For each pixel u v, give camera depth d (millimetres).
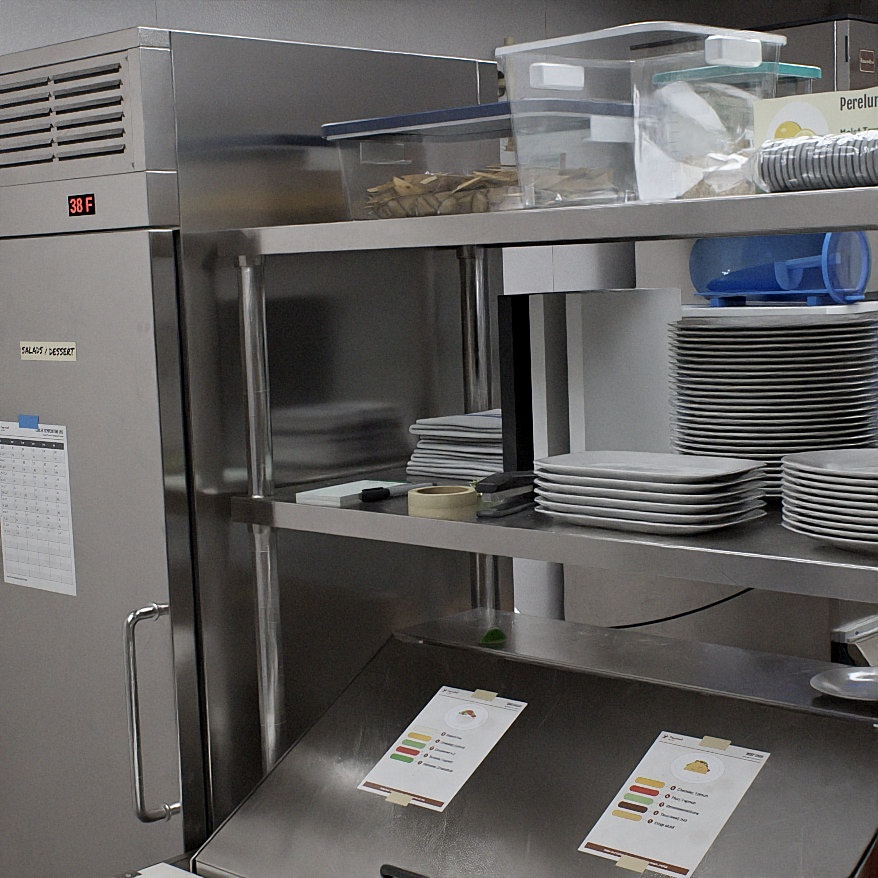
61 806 2737
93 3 3124
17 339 2681
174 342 2450
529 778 2230
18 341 2679
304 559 2661
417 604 2861
